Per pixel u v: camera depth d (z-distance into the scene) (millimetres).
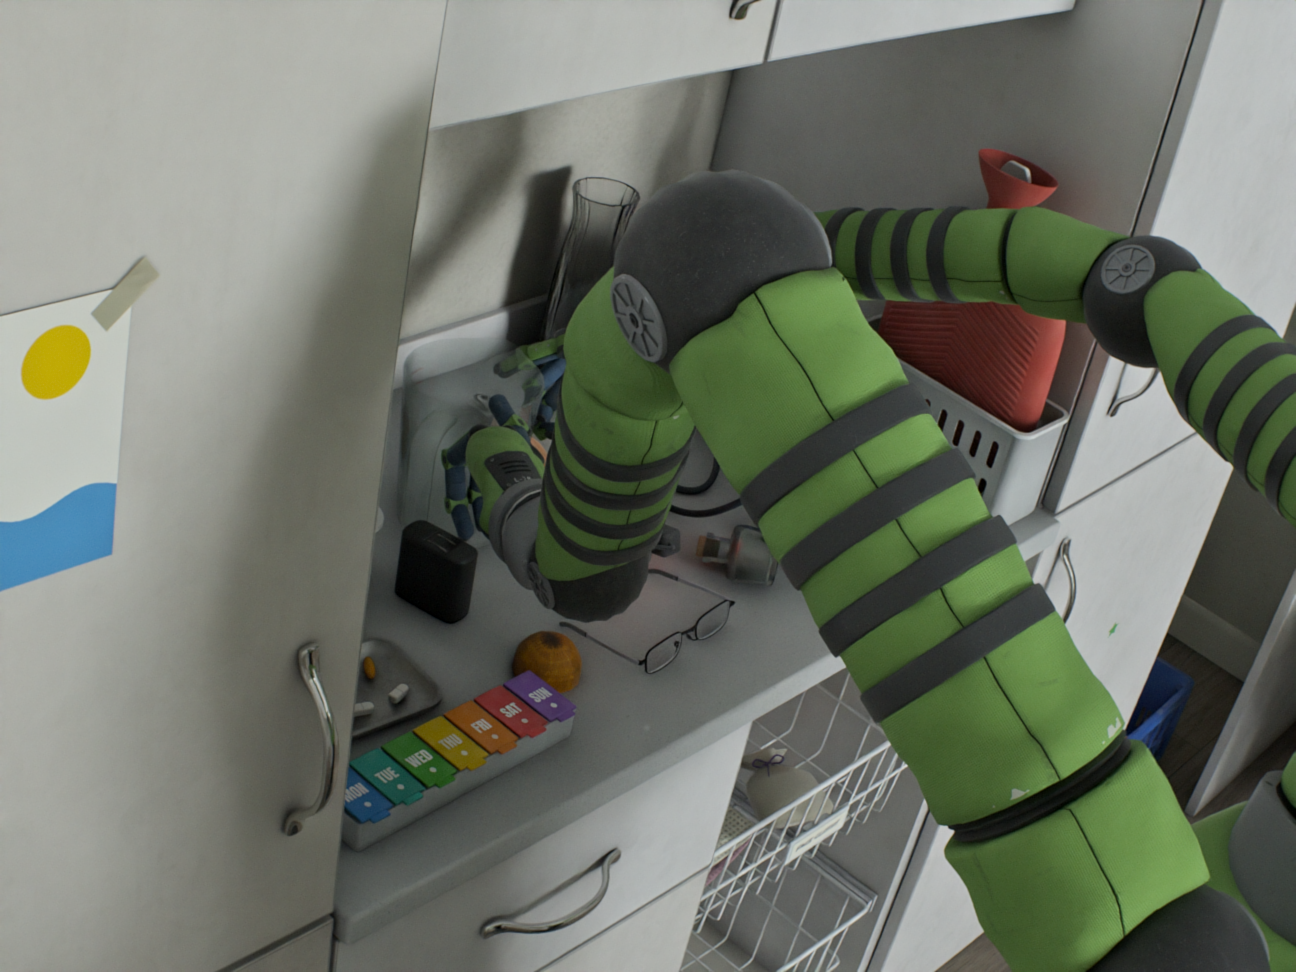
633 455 1022
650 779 1481
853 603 817
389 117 902
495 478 1314
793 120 1934
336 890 1255
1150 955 783
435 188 1727
